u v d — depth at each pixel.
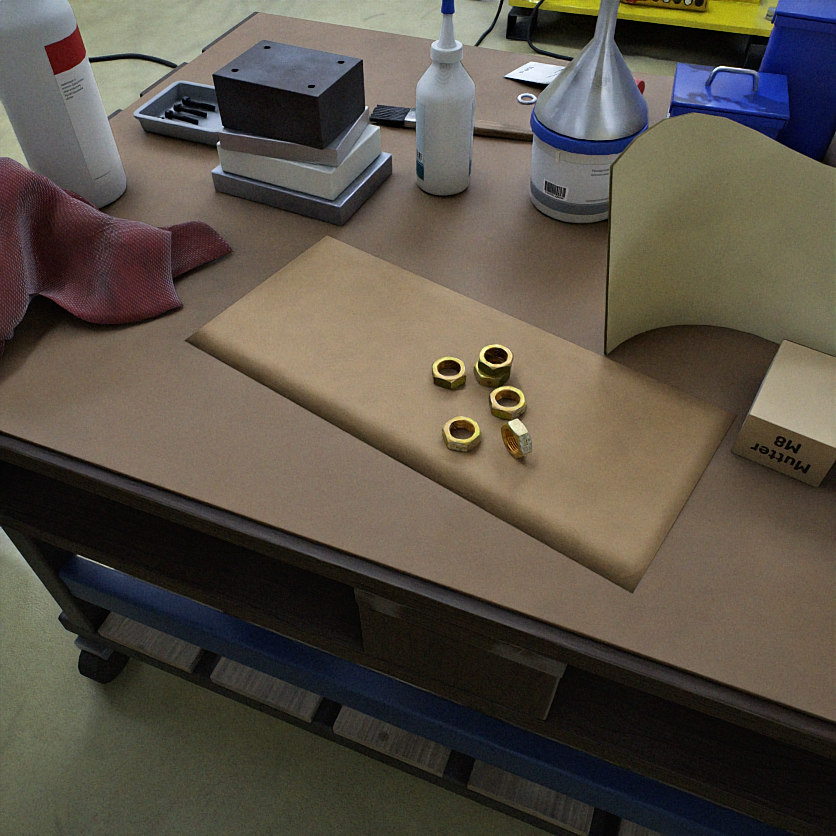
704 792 0.517
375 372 0.594
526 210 0.746
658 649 0.440
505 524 0.499
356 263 0.688
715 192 0.567
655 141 0.527
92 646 1.034
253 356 0.607
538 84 0.932
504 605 0.459
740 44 2.581
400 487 0.519
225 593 0.605
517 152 0.822
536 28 2.678
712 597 0.462
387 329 0.628
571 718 0.538
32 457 0.544
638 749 0.524
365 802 0.984
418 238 0.715
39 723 1.053
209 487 0.519
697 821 0.714
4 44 0.622
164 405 0.571
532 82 0.936
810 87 0.748
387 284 0.668
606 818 0.853
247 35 1.035
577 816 0.838
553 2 2.495
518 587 0.467
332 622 0.588
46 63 0.640
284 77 0.675
